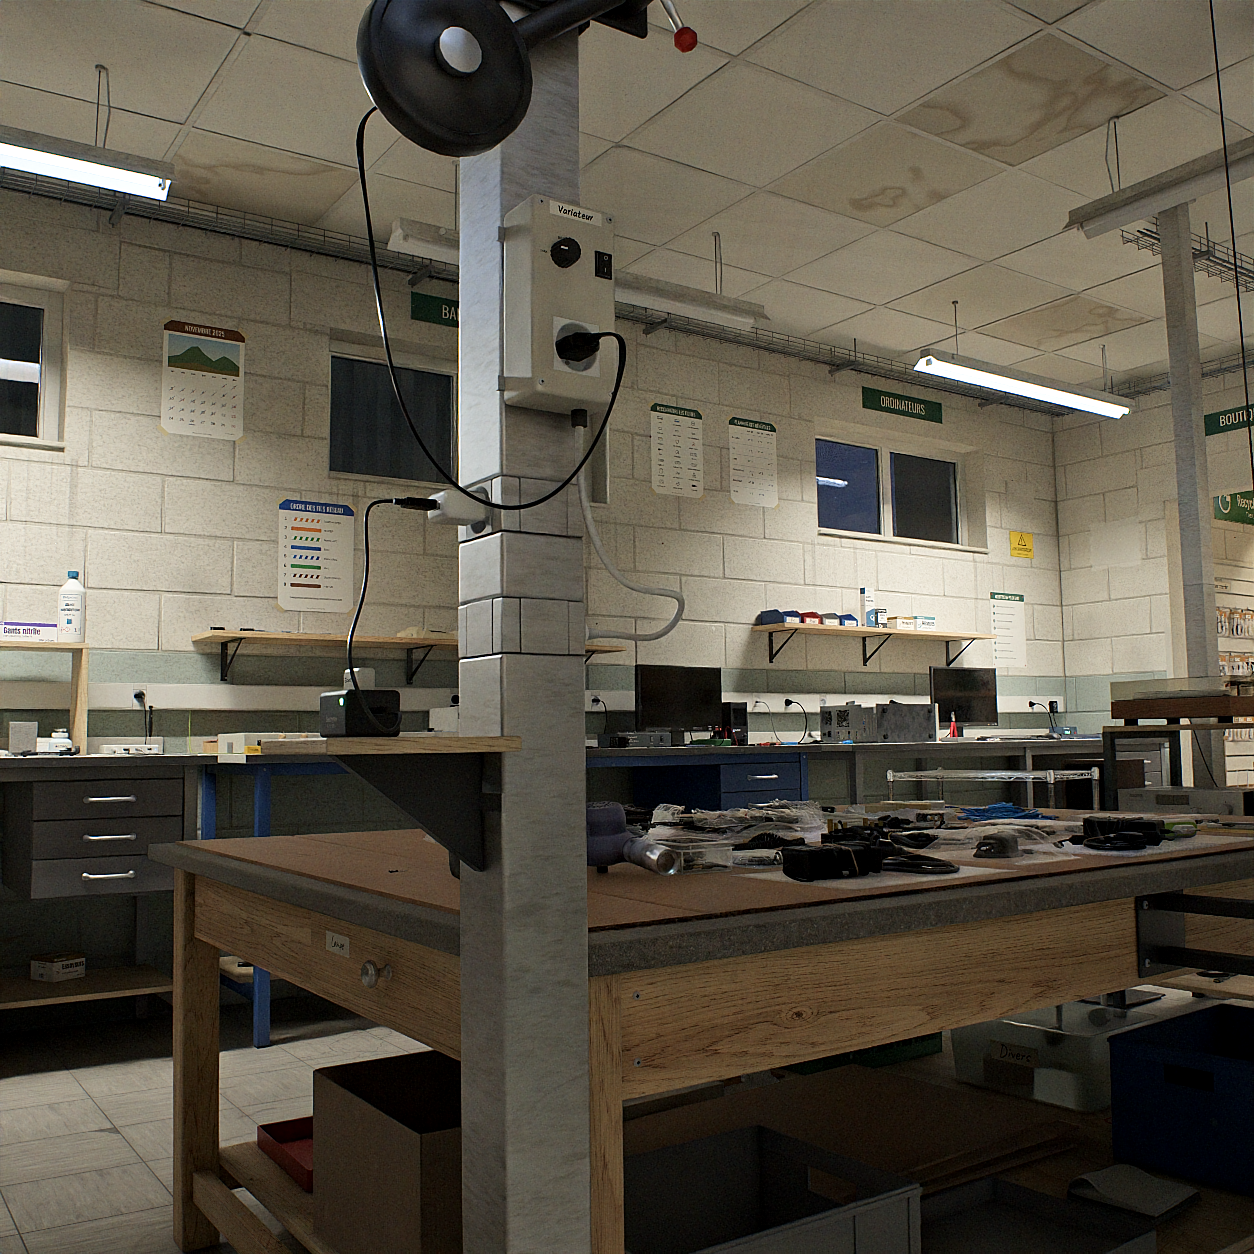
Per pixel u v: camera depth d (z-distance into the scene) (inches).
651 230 186.55
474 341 41.34
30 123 149.63
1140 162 164.72
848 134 157.00
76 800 136.78
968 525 274.74
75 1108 121.16
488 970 38.73
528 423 40.06
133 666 166.61
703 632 223.03
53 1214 93.04
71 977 151.44
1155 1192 74.84
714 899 53.99
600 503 211.59
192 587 172.08
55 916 158.28
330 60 137.59
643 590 40.07
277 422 181.10
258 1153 88.57
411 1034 57.16
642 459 218.55
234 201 173.55
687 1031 48.82
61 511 162.98
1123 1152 83.60
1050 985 61.74
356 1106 69.25
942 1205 74.65
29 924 156.42
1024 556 276.84
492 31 37.18
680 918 48.88
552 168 41.45
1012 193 174.52
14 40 131.46
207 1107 87.93
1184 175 142.66
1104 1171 77.16
